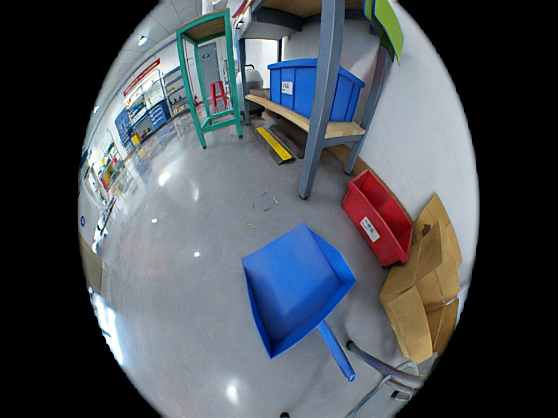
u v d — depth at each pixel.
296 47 0.510
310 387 0.130
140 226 0.340
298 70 0.265
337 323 0.222
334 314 0.237
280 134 0.775
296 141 0.701
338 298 0.209
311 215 0.414
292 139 0.717
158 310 0.182
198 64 0.478
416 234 0.239
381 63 0.158
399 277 0.196
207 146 0.744
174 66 1.581
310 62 0.208
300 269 0.308
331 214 0.418
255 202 0.443
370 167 0.457
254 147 0.690
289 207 0.432
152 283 0.223
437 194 0.138
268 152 0.653
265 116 1.114
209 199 0.449
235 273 0.299
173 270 0.273
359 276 0.287
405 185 0.298
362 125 0.374
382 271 0.282
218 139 0.801
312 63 0.205
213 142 0.776
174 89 2.114
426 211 0.192
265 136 0.738
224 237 0.359
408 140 0.228
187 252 0.316
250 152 0.655
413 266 0.156
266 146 0.682
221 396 0.095
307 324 0.202
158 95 1.785
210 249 0.332
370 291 0.255
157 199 0.449
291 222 0.397
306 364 0.171
